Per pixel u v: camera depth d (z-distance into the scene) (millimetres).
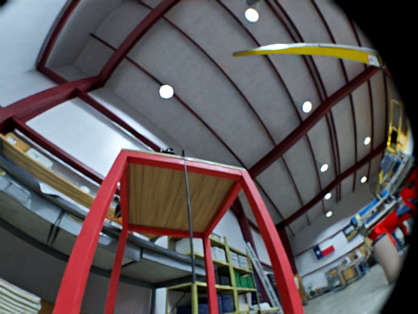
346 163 5605
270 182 6334
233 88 3996
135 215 747
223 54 3367
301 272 7791
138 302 1348
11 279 688
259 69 3562
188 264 1027
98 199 333
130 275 1353
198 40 3135
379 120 3195
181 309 1405
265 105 4278
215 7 2459
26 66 1704
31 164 1157
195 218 754
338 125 4366
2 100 1260
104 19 2533
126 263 882
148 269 1180
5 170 502
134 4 2368
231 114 4513
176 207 699
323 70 3095
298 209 7834
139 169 562
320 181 6520
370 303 455
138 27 2487
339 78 3014
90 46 2996
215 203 679
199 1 2363
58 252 1068
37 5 801
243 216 4846
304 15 1964
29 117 1538
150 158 498
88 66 3358
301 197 7171
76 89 2488
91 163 2032
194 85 3962
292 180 6341
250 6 2275
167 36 3055
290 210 7791
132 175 581
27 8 709
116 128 2988
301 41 2669
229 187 613
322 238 7759
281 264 278
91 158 2081
